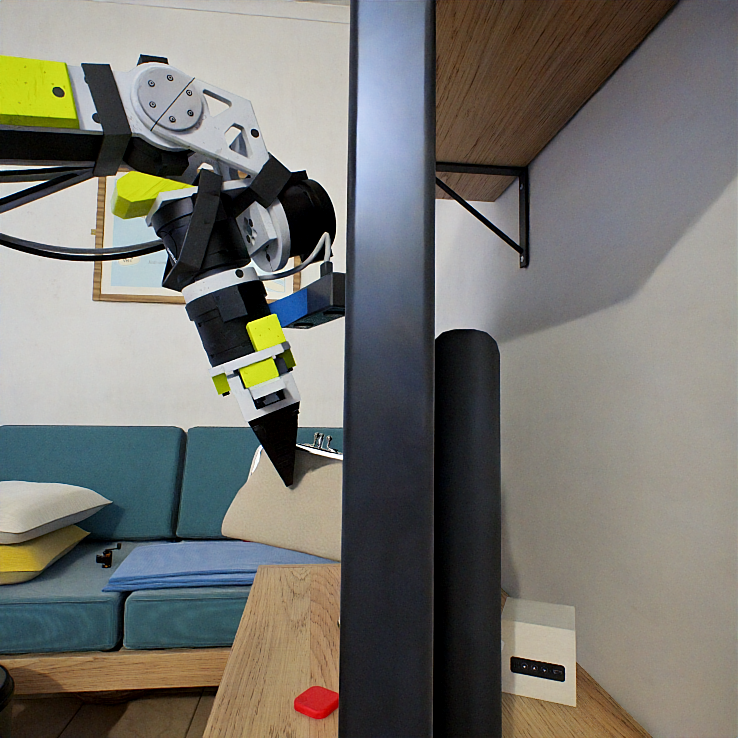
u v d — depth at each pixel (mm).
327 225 427
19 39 2068
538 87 543
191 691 1598
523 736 434
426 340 156
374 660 151
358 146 162
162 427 1883
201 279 386
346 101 2193
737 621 359
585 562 558
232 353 378
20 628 1239
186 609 1284
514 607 533
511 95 558
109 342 2027
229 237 380
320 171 2161
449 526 264
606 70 514
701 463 395
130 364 2030
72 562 1536
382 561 152
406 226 158
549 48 483
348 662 151
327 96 2185
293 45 2185
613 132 521
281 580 801
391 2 164
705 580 388
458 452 265
